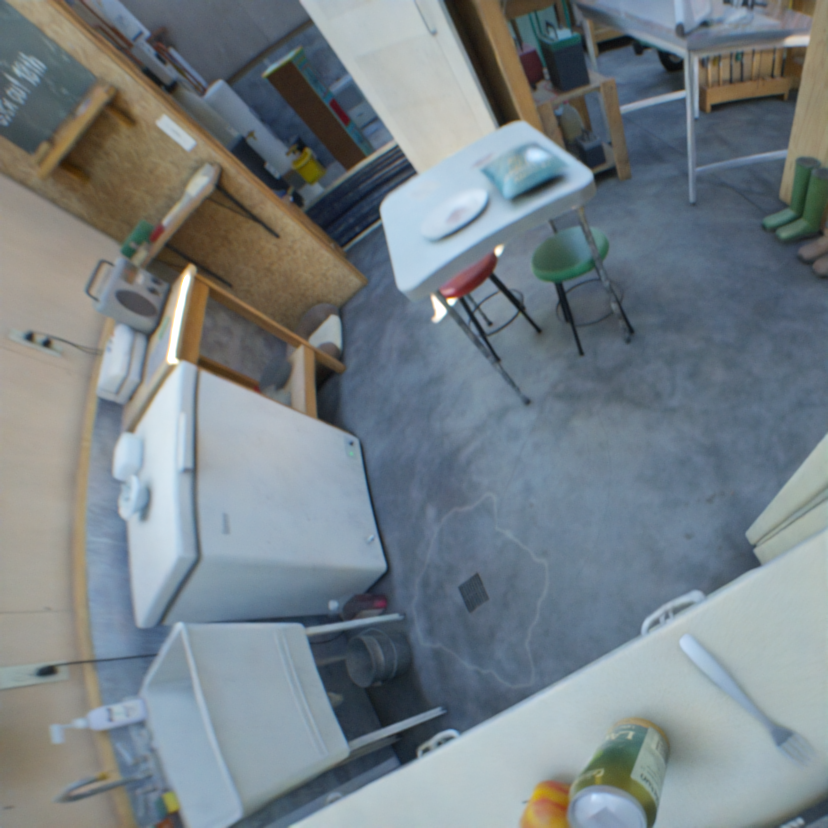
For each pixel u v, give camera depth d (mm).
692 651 290
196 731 427
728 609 296
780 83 1267
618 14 569
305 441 883
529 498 1224
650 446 1226
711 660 287
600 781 179
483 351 872
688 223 1300
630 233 1302
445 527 1227
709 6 481
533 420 1243
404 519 1234
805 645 293
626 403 1238
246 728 412
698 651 289
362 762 977
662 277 1276
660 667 294
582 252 802
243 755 380
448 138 803
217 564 480
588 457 1228
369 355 1303
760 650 294
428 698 1189
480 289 1302
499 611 1203
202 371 483
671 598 1196
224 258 679
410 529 1231
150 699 353
